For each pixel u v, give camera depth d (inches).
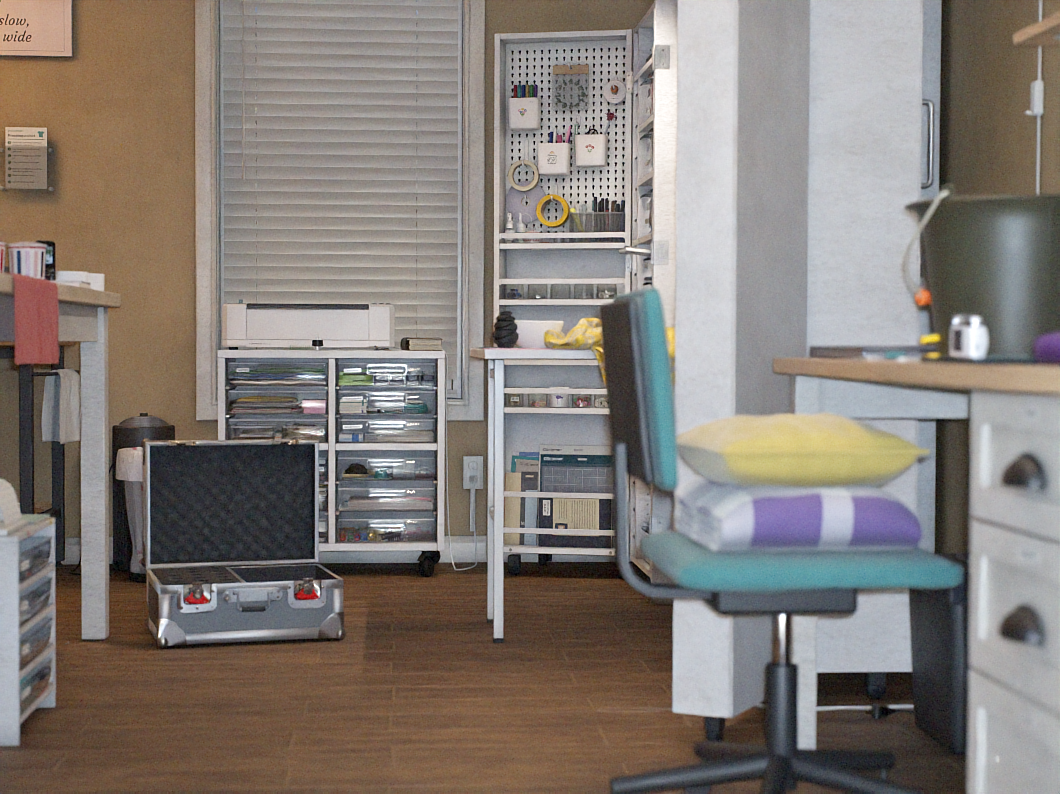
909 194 150.49
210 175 244.82
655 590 109.13
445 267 249.50
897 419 151.09
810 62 149.48
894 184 150.37
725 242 131.77
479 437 249.20
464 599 212.97
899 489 151.31
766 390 138.47
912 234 150.63
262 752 132.97
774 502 103.66
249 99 247.08
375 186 248.72
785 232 142.02
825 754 113.15
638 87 222.53
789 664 110.74
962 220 102.31
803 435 104.96
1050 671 76.70
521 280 231.27
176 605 177.83
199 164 244.39
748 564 102.33
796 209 144.50
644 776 110.29
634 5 248.70
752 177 134.48
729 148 131.42
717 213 131.97
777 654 110.66
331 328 236.41
